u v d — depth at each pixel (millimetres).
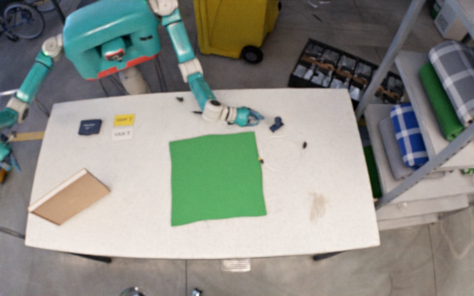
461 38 2774
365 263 1817
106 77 2498
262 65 2534
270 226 1068
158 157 1186
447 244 1838
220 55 2586
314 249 1030
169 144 1206
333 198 1113
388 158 1188
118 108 1292
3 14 2393
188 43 1207
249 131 1232
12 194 1996
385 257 1828
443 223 1913
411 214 1477
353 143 1216
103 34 1053
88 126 1233
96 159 1181
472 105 666
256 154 1187
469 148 807
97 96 2405
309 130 1242
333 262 1828
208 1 2037
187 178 1144
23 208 1949
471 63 706
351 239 1043
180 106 1293
